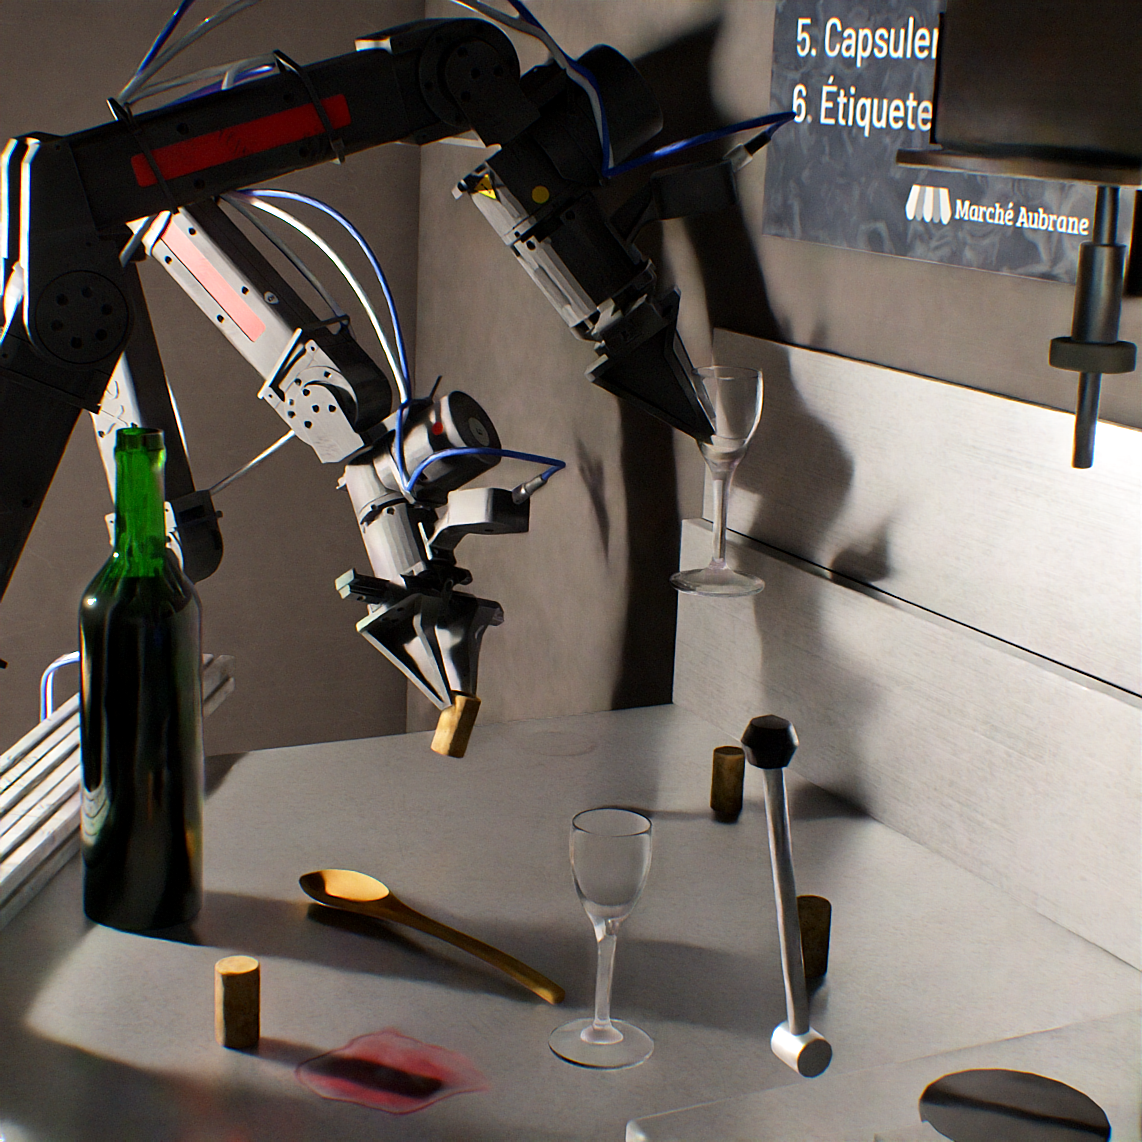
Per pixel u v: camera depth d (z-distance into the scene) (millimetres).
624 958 1221
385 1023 1123
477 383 2112
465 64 1105
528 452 2014
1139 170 792
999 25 872
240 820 1417
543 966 1205
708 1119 1002
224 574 2212
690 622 1693
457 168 2120
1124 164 815
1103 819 1252
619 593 1862
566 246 1153
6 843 1275
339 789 1488
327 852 1366
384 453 1478
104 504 2134
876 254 1471
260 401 2186
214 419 2167
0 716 2134
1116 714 1235
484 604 1475
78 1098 1026
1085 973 1226
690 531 1683
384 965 1197
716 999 1171
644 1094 1056
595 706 1921
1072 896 1282
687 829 1438
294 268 2169
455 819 1438
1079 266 886
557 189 1150
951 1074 1016
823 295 1535
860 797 1487
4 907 1223
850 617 1483
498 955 1185
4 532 1070
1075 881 1279
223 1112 1019
